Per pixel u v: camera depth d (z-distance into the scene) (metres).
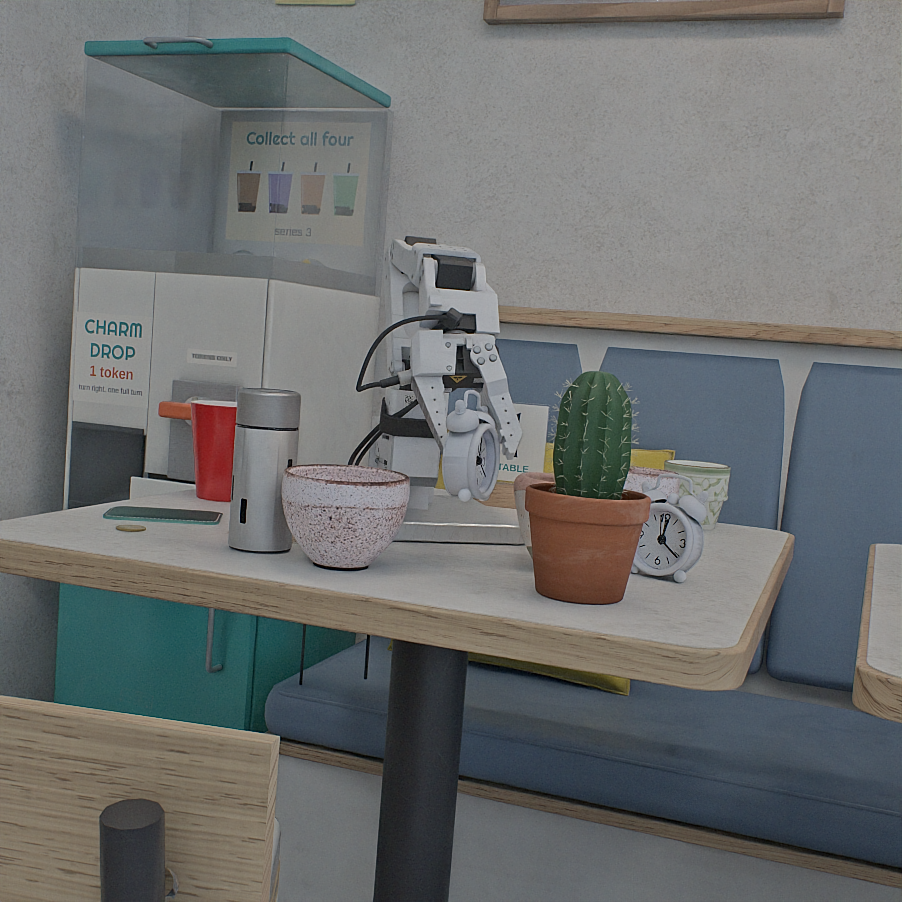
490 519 1.063
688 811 1.321
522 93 1.856
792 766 1.351
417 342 0.917
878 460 1.632
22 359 1.749
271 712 1.503
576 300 1.844
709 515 1.225
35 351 1.774
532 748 1.385
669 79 1.775
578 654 0.738
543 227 1.856
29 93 1.705
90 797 0.377
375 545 0.856
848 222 1.698
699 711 1.538
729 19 1.734
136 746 0.372
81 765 0.377
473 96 1.885
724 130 1.751
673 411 1.731
